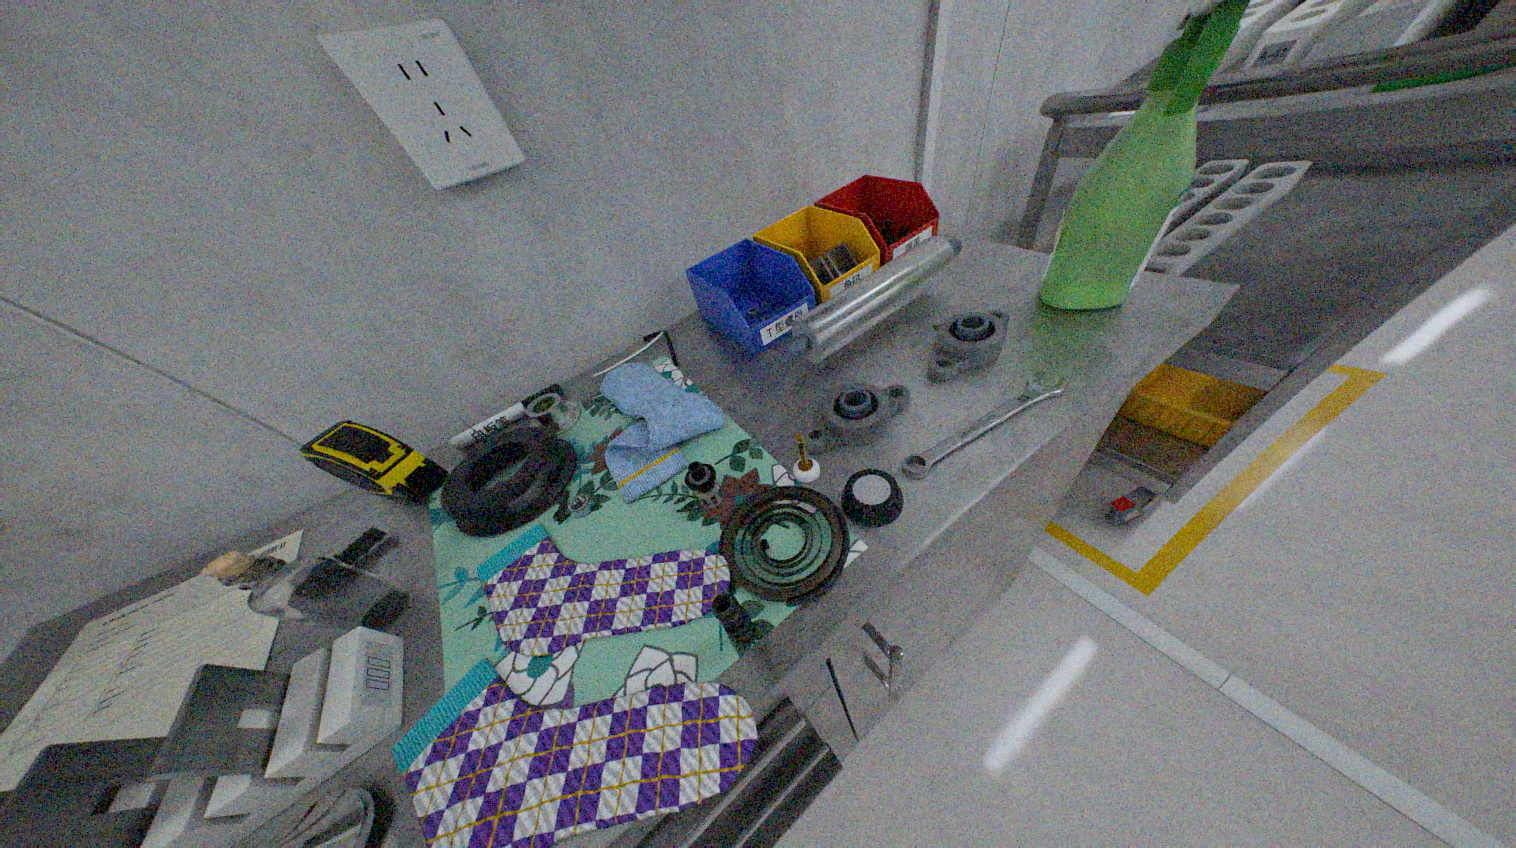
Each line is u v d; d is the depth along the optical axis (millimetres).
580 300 543
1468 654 889
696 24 474
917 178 765
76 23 322
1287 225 1002
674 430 394
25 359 373
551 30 416
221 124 356
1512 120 529
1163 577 1026
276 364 429
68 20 321
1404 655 894
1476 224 566
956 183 841
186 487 447
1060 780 836
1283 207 1045
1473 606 931
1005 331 397
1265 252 961
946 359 406
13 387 378
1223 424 980
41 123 332
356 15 361
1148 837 782
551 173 463
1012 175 933
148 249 368
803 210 583
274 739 273
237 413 434
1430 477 1088
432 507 430
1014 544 651
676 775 237
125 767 268
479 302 484
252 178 372
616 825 233
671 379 497
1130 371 367
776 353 491
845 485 327
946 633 743
